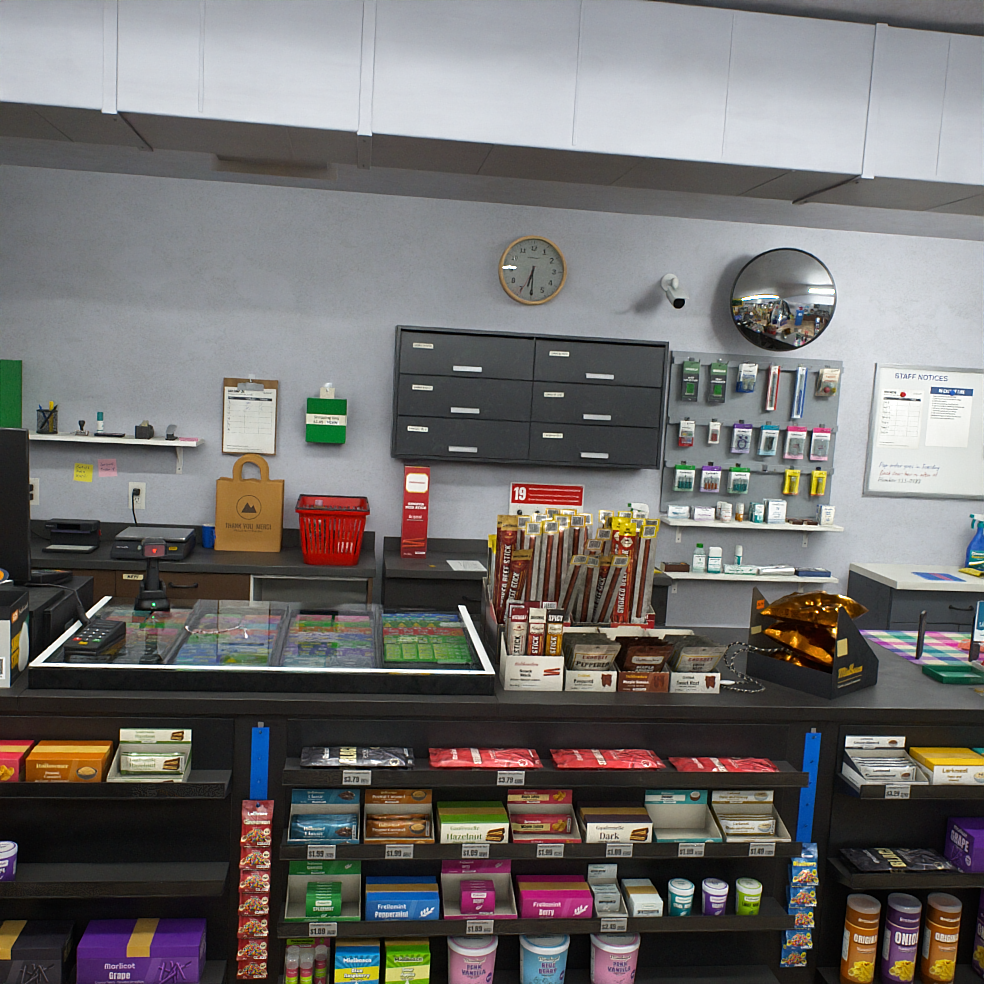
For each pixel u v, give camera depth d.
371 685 2.359
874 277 4.668
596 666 2.451
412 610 3.108
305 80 1.868
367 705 2.304
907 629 4.459
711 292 4.581
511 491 4.558
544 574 2.689
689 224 4.532
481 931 2.278
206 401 4.361
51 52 1.808
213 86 1.849
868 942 2.427
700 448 4.648
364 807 2.337
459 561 4.332
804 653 2.575
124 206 4.226
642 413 4.405
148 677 2.293
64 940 2.201
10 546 2.611
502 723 2.361
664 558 4.702
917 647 2.927
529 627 2.432
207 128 1.931
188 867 2.283
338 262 4.361
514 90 1.916
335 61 1.870
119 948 2.190
